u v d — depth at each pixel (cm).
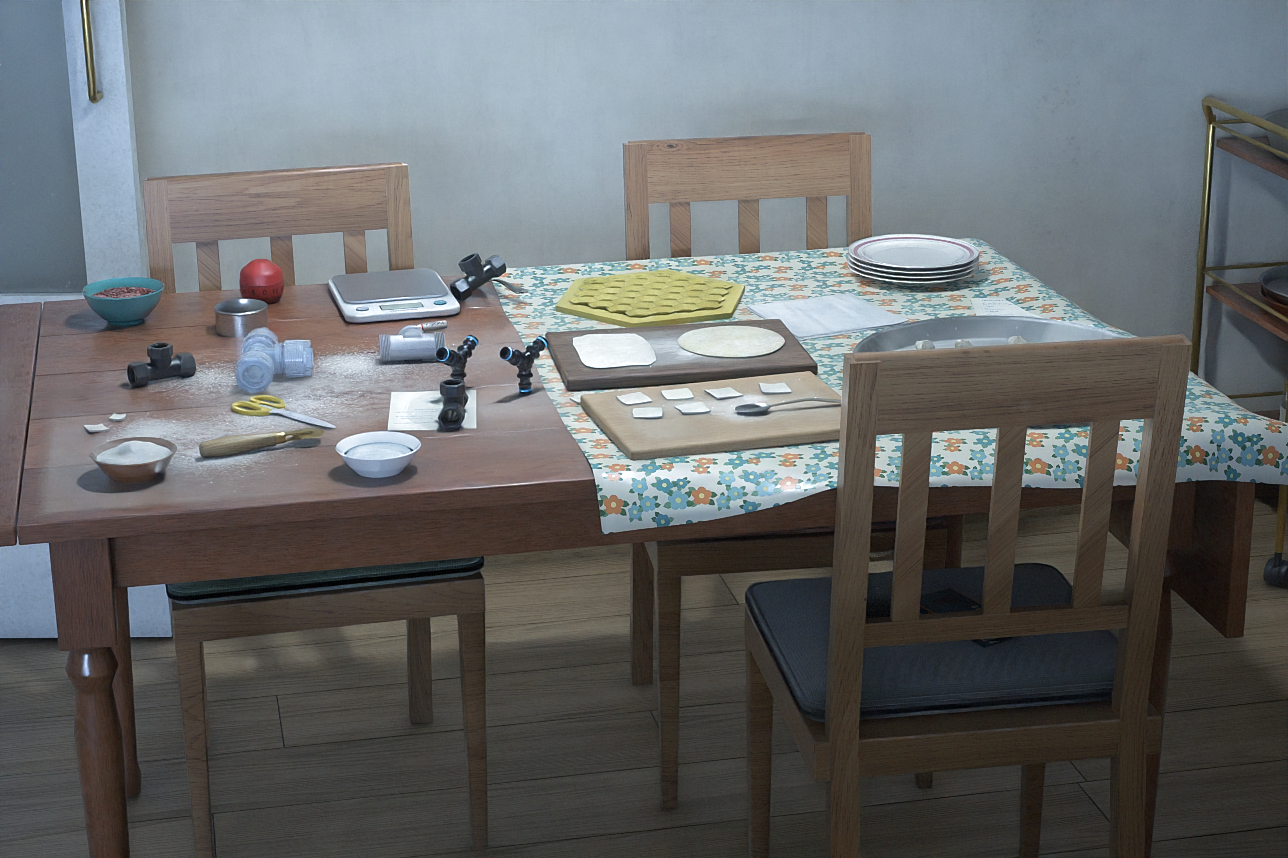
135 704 378.7
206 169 400.1
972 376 252.7
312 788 350.5
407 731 368.3
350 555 263.5
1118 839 278.4
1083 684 277.3
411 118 404.5
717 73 413.1
